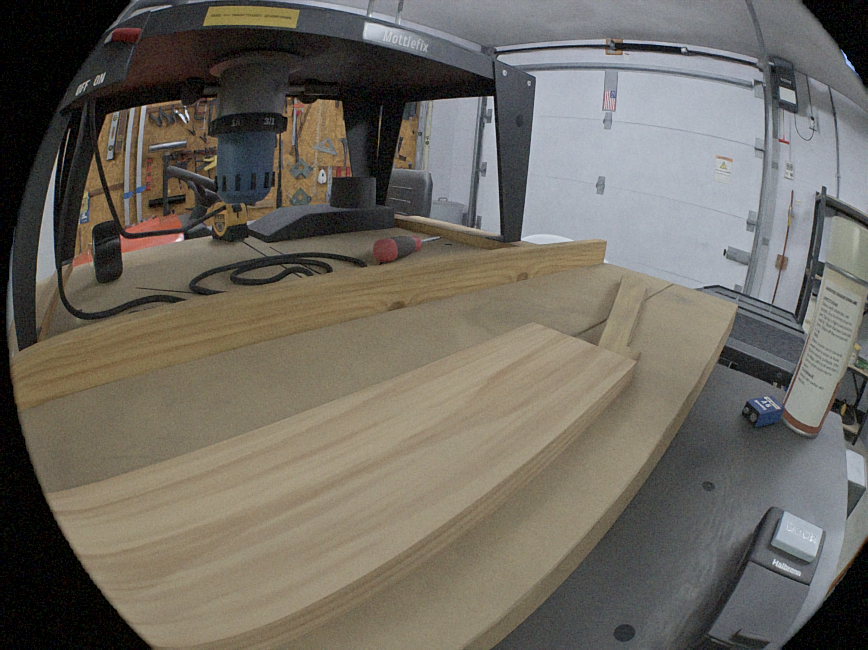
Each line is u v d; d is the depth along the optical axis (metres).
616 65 2.422
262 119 0.431
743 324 1.066
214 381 0.215
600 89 2.628
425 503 0.132
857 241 0.201
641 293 0.456
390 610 0.103
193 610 0.064
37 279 1.250
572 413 0.196
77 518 0.062
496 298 0.420
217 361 0.238
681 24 1.740
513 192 0.602
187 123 1.986
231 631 0.064
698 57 2.035
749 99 1.842
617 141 2.662
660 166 2.483
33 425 0.094
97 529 0.067
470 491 0.140
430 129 3.560
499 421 0.185
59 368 0.142
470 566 0.126
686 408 0.273
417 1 2.161
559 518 0.151
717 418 0.307
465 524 0.137
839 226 0.222
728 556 0.161
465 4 2.198
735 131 2.008
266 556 0.097
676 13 1.602
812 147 1.625
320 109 2.719
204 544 0.092
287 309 0.284
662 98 2.314
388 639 0.091
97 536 0.064
